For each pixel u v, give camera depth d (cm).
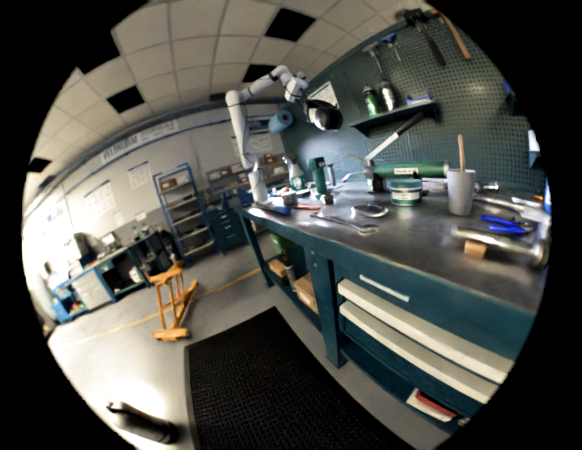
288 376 65.1
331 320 48.3
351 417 33.9
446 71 19.1
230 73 170.1
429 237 18.6
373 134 69.2
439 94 28.7
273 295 142.0
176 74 119.0
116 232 194.5
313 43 128.5
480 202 20.1
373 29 80.1
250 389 58.8
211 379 64.8
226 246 264.8
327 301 45.6
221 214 251.0
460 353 8.0
